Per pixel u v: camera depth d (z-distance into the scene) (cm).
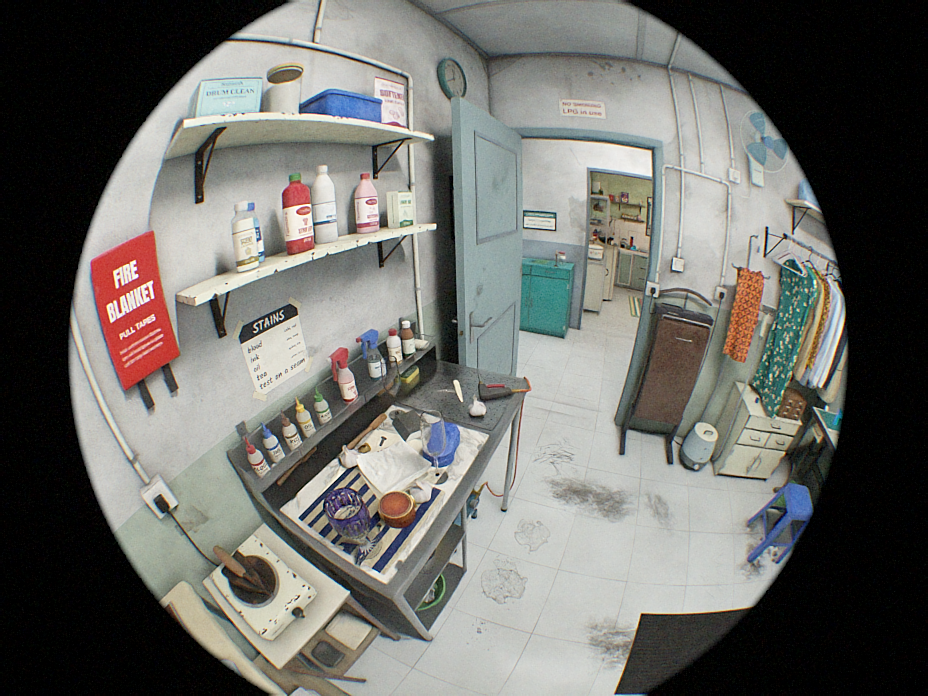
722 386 168.2
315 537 60.8
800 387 124.2
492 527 155.0
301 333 85.6
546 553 136.2
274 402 79.7
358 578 54.0
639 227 552.1
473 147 113.2
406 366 121.4
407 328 121.7
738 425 141.1
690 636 62.6
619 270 569.0
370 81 76.7
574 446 208.6
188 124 24.4
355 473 81.2
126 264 30.2
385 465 82.9
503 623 101.5
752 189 103.3
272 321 75.1
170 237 41.3
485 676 74.8
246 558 51.4
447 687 69.5
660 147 127.3
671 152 125.7
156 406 44.2
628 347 342.8
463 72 119.0
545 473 188.8
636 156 260.3
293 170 67.2
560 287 340.0
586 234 333.7
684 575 100.0
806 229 84.3
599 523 148.3
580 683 62.4
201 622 29.7
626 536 136.1
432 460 82.8
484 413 104.1
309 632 44.5
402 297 129.8
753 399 138.4
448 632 98.2
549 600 110.2
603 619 93.4
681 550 115.6
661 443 198.3
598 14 62.1
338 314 98.6
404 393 119.3
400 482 76.3
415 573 57.1
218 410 61.9
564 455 201.7
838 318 64.6
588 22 73.0
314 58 52.8
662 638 69.9
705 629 61.4
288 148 62.6
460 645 91.5
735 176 104.0
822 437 74.6
